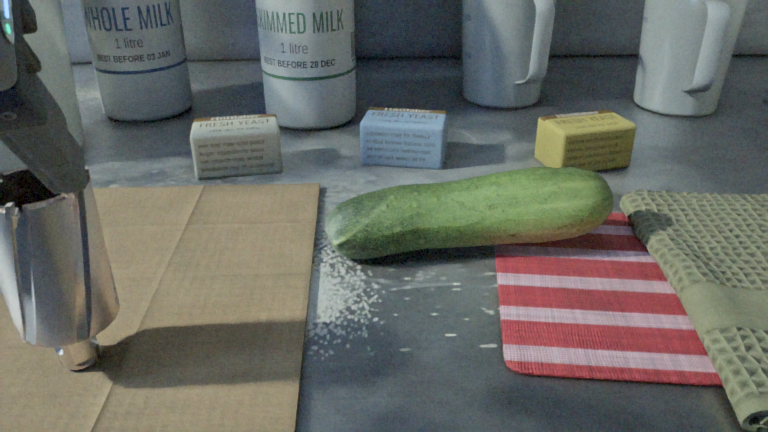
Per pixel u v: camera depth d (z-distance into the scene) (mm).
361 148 503
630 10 784
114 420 269
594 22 789
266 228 413
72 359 290
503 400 286
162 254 385
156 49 571
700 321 314
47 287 258
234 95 669
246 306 340
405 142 495
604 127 485
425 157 498
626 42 803
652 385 294
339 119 580
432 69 755
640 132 577
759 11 792
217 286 356
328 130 579
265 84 577
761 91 687
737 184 482
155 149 541
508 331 325
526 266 378
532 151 537
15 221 244
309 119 569
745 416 264
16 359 302
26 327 270
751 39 809
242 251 389
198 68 760
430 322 335
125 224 418
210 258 382
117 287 355
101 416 271
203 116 612
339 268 380
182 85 607
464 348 317
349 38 559
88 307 273
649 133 575
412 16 775
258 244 396
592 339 319
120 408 275
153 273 367
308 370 303
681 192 440
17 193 274
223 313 335
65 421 268
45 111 160
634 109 632
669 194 436
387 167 508
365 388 293
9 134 173
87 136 568
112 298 286
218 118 502
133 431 264
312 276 373
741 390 273
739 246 375
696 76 564
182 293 350
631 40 802
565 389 292
